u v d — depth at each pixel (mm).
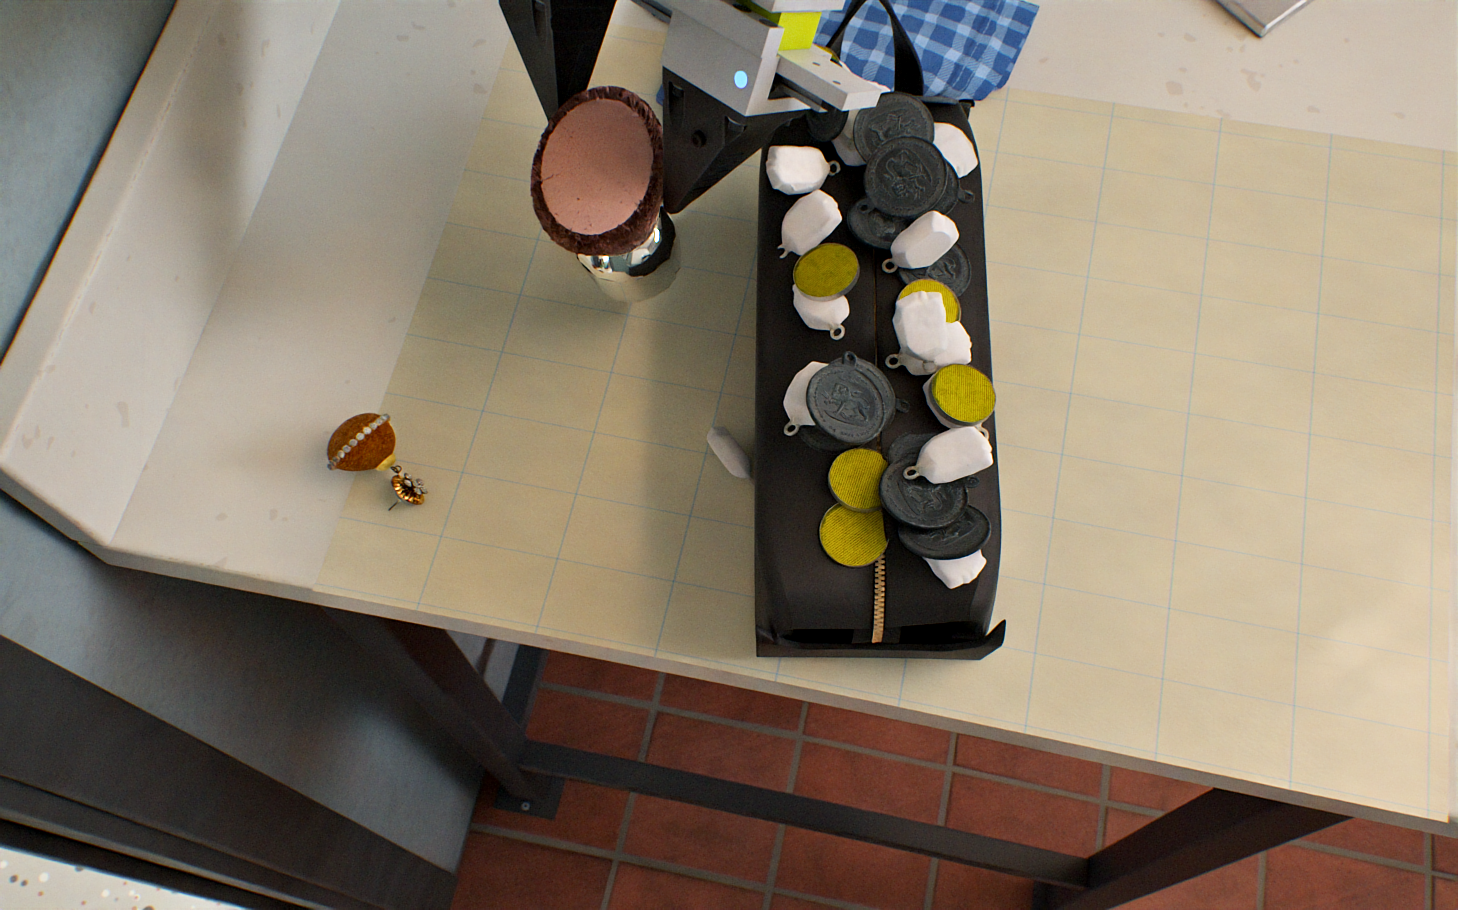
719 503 587
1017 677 555
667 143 504
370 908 1113
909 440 504
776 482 505
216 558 580
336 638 916
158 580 671
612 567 576
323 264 638
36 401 514
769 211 554
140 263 563
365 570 577
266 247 642
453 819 1316
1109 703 551
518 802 1383
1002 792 1387
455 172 658
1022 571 574
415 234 644
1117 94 673
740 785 1208
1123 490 588
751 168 657
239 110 618
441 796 1256
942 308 496
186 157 582
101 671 637
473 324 624
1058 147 660
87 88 545
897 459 498
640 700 1429
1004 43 668
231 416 607
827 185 553
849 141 546
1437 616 565
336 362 617
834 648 523
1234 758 542
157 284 578
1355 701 551
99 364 548
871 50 654
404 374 614
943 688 554
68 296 527
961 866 1359
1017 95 672
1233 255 634
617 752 1405
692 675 582
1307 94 671
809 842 1369
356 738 996
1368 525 581
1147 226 641
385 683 1034
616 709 1423
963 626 525
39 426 518
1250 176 651
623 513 586
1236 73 676
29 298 533
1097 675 556
